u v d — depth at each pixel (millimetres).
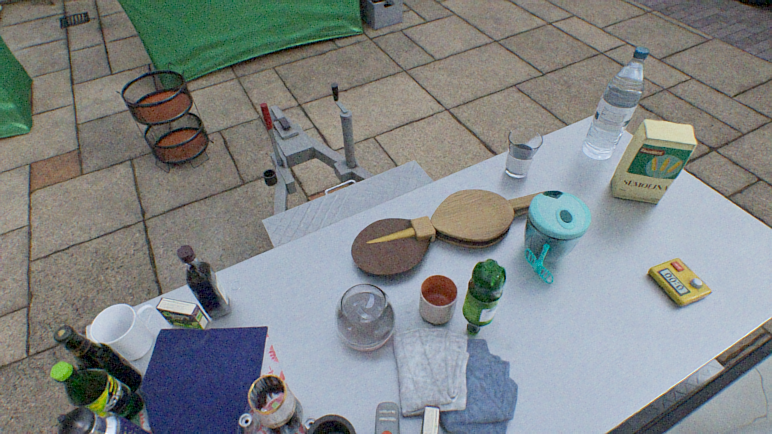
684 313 942
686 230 1088
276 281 1032
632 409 818
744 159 2671
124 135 3041
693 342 899
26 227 2509
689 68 3344
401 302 983
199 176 2741
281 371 888
